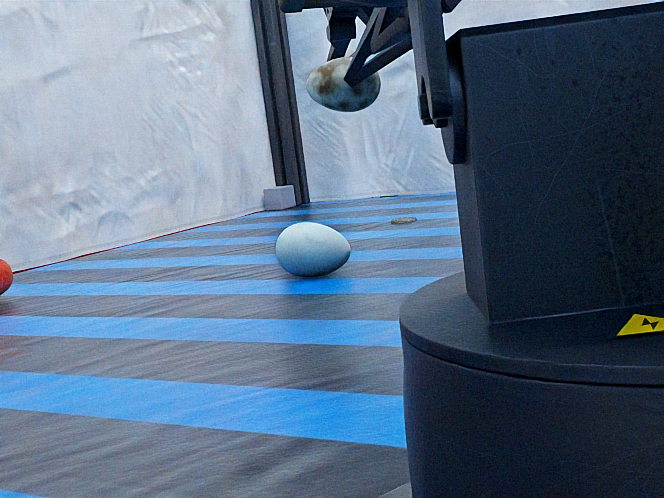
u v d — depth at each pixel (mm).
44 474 361
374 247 880
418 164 1390
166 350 551
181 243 1136
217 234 1189
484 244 174
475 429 160
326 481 316
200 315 648
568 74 169
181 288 781
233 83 1420
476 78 170
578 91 170
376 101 1423
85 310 732
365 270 751
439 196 1321
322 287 698
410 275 701
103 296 792
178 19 1314
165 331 608
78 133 1145
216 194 1364
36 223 1083
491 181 172
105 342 598
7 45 1057
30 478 358
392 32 657
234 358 509
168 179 1284
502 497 156
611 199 173
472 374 159
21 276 1009
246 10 1442
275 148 1473
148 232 1241
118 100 1201
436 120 184
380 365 456
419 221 1046
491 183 173
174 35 1307
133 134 1224
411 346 181
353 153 1451
